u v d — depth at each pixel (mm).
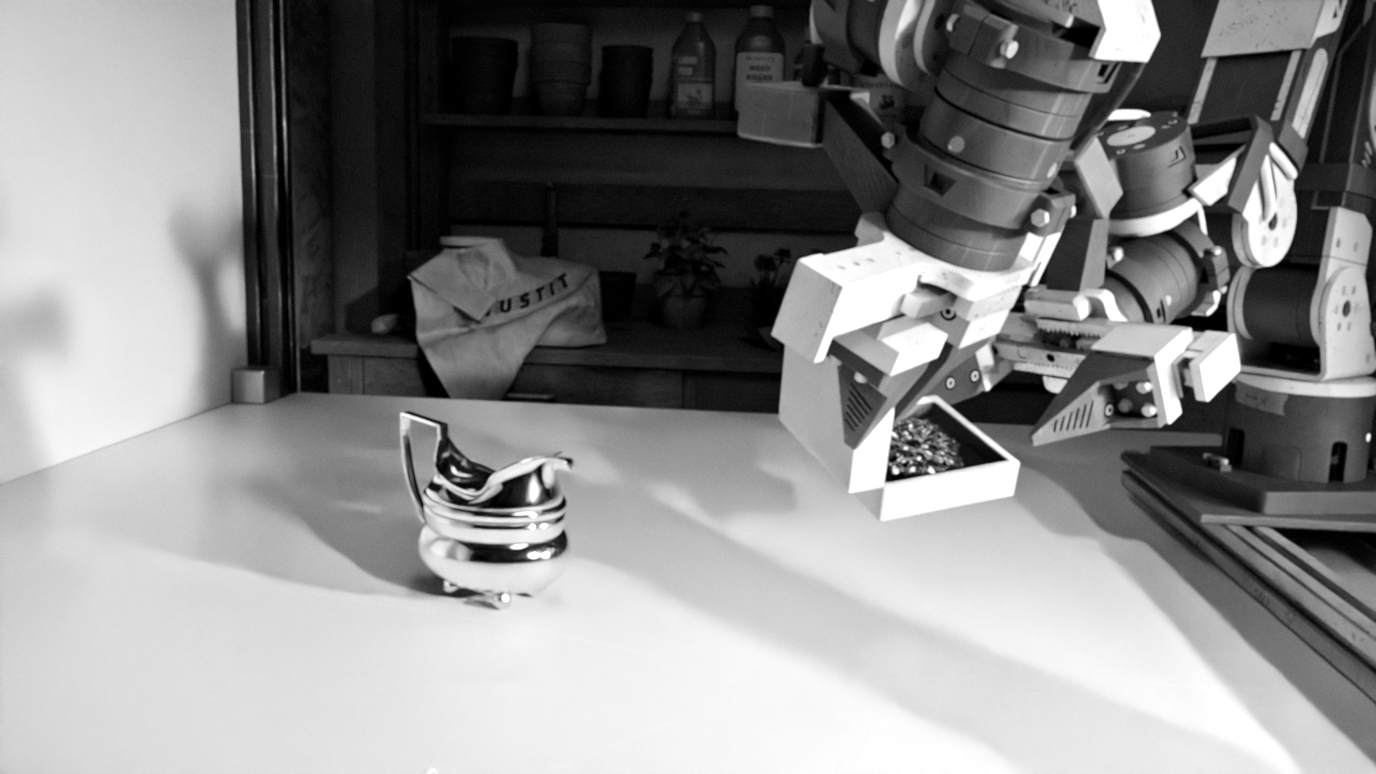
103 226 978
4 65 847
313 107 2092
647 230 2217
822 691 541
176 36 1079
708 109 2146
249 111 1202
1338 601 599
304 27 2039
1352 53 742
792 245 2322
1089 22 404
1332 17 698
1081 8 392
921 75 463
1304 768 479
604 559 728
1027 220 434
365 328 2019
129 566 688
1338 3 696
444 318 1823
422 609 632
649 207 2309
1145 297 633
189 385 1130
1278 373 788
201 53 1125
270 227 1221
